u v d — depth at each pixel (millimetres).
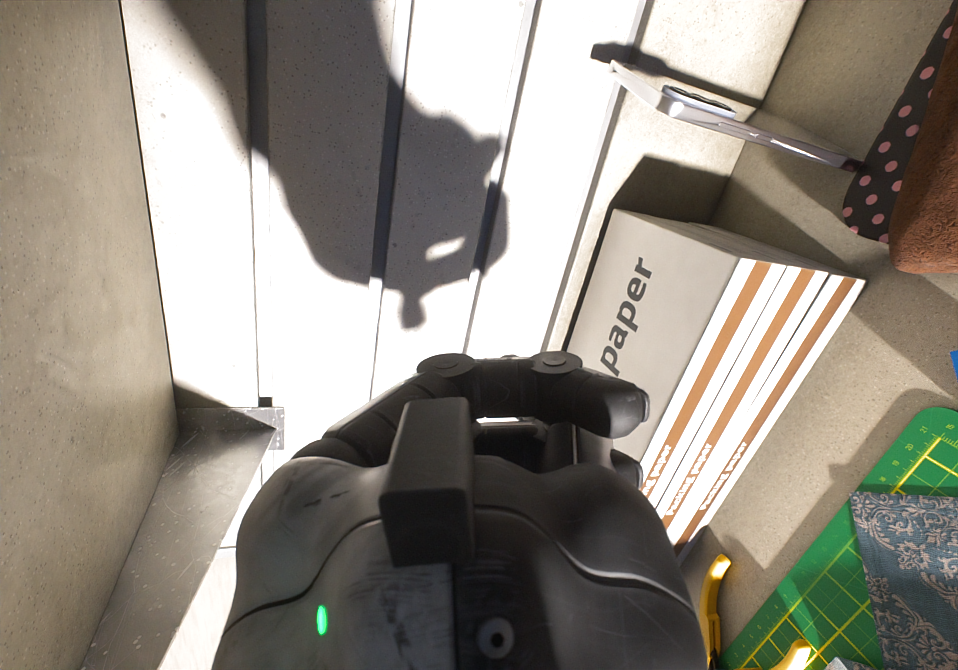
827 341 297
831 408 295
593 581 93
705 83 325
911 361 256
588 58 292
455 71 272
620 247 333
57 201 167
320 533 95
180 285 286
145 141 244
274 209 280
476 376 163
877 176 273
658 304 294
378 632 72
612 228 343
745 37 317
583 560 95
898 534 256
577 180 332
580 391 150
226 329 309
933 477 243
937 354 246
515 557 78
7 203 140
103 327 207
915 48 259
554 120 305
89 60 187
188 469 304
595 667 84
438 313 353
